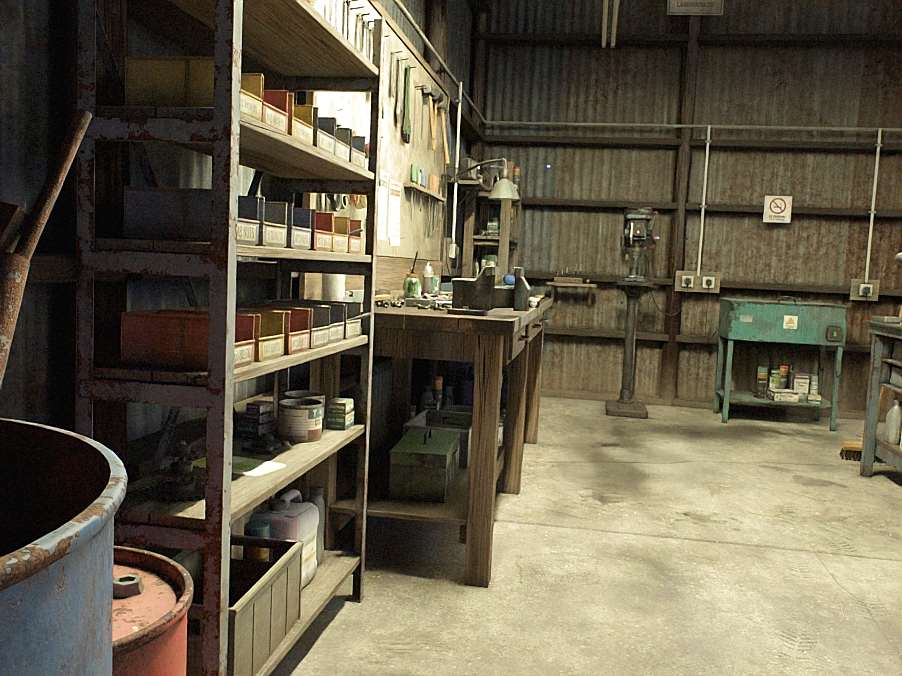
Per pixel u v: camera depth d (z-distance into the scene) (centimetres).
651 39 633.7
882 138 626.6
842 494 403.3
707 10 624.8
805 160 637.0
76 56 161.1
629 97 655.1
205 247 146.1
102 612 52.9
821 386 614.3
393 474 282.6
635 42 641.8
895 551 320.0
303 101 276.5
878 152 609.0
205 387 147.7
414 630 230.9
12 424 72.9
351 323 230.4
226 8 141.4
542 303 396.5
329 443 217.3
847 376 644.1
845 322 566.9
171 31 197.1
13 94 153.5
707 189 650.3
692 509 364.8
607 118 658.7
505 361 302.9
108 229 165.6
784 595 269.6
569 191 669.5
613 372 675.0
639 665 216.5
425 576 271.3
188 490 163.8
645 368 669.9
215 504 149.2
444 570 277.5
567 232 672.3
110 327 168.0
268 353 172.5
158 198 152.7
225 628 153.4
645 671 213.3
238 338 165.5
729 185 646.9
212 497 149.1
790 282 644.6
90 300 150.2
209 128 143.6
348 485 344.0
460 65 621.4
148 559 117.9
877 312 636.7
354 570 249.4
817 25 628.0
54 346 171.3
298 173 227.8
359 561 247.7
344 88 238.1
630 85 654.4
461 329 255.6
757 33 635.2
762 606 259.7
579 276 644.9
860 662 224.2
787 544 322.3
